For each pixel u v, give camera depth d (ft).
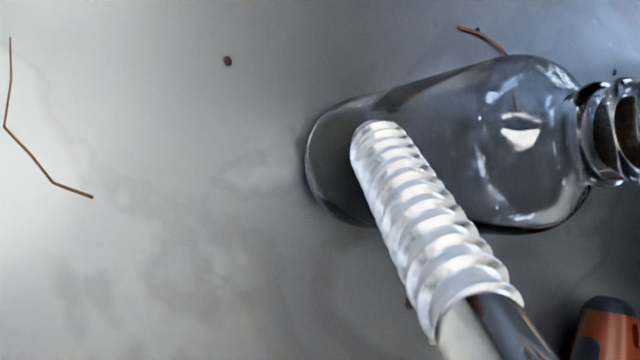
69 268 0.451
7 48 0.436
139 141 0.484
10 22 0.438
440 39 0.670
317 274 0.568
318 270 0.568
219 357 0.511
